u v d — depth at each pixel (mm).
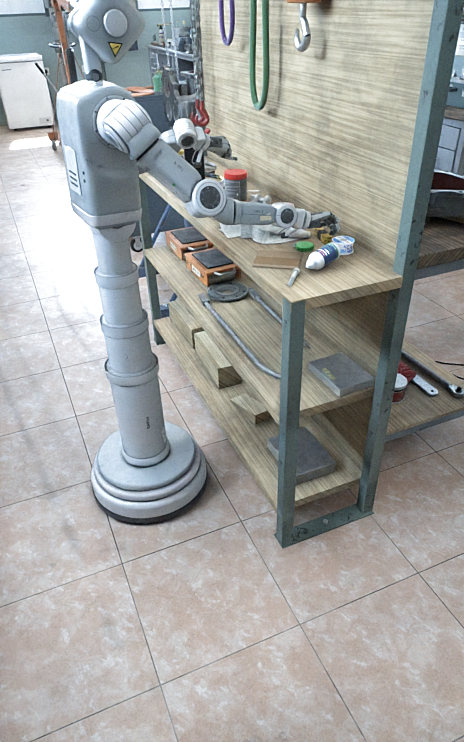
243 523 1794
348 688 1361
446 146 3394
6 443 2149
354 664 1409
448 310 2939
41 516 1841
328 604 1549
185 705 1339
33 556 1709
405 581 1603
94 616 1538
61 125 1268
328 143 1479
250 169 1968
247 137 1924
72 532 1782
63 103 1218
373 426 1598
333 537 1738
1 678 1404
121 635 1490
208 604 1559
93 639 1483
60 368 2576
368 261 1379
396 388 1927
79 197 1314
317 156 1545
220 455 2061
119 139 1135
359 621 1505
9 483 1971
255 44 1620
